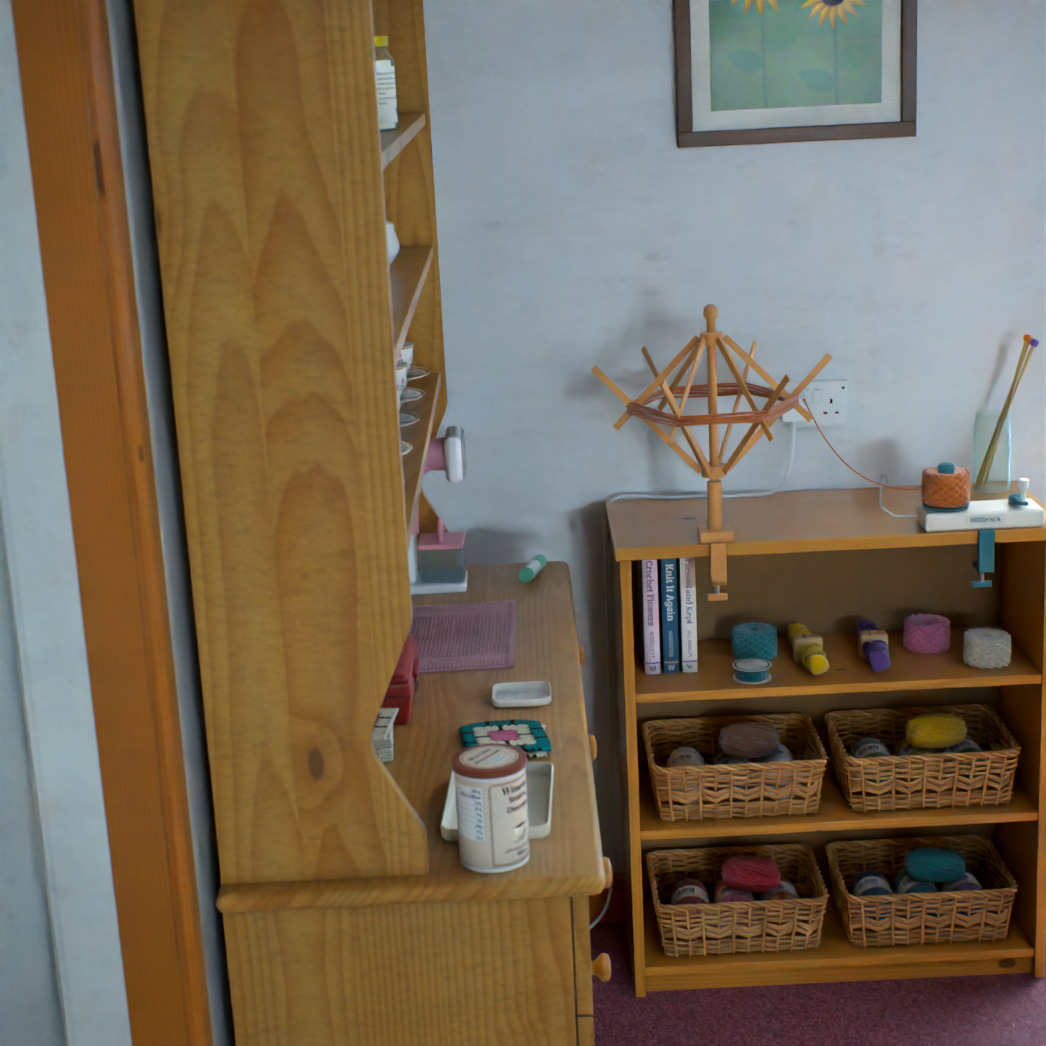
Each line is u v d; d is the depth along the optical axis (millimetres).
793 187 3426
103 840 1911
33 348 1777
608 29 3348
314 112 1868
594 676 3670
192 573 1992
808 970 3507
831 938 3560
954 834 3732
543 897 2087
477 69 3363
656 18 3344
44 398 1790
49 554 1831
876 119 3386
